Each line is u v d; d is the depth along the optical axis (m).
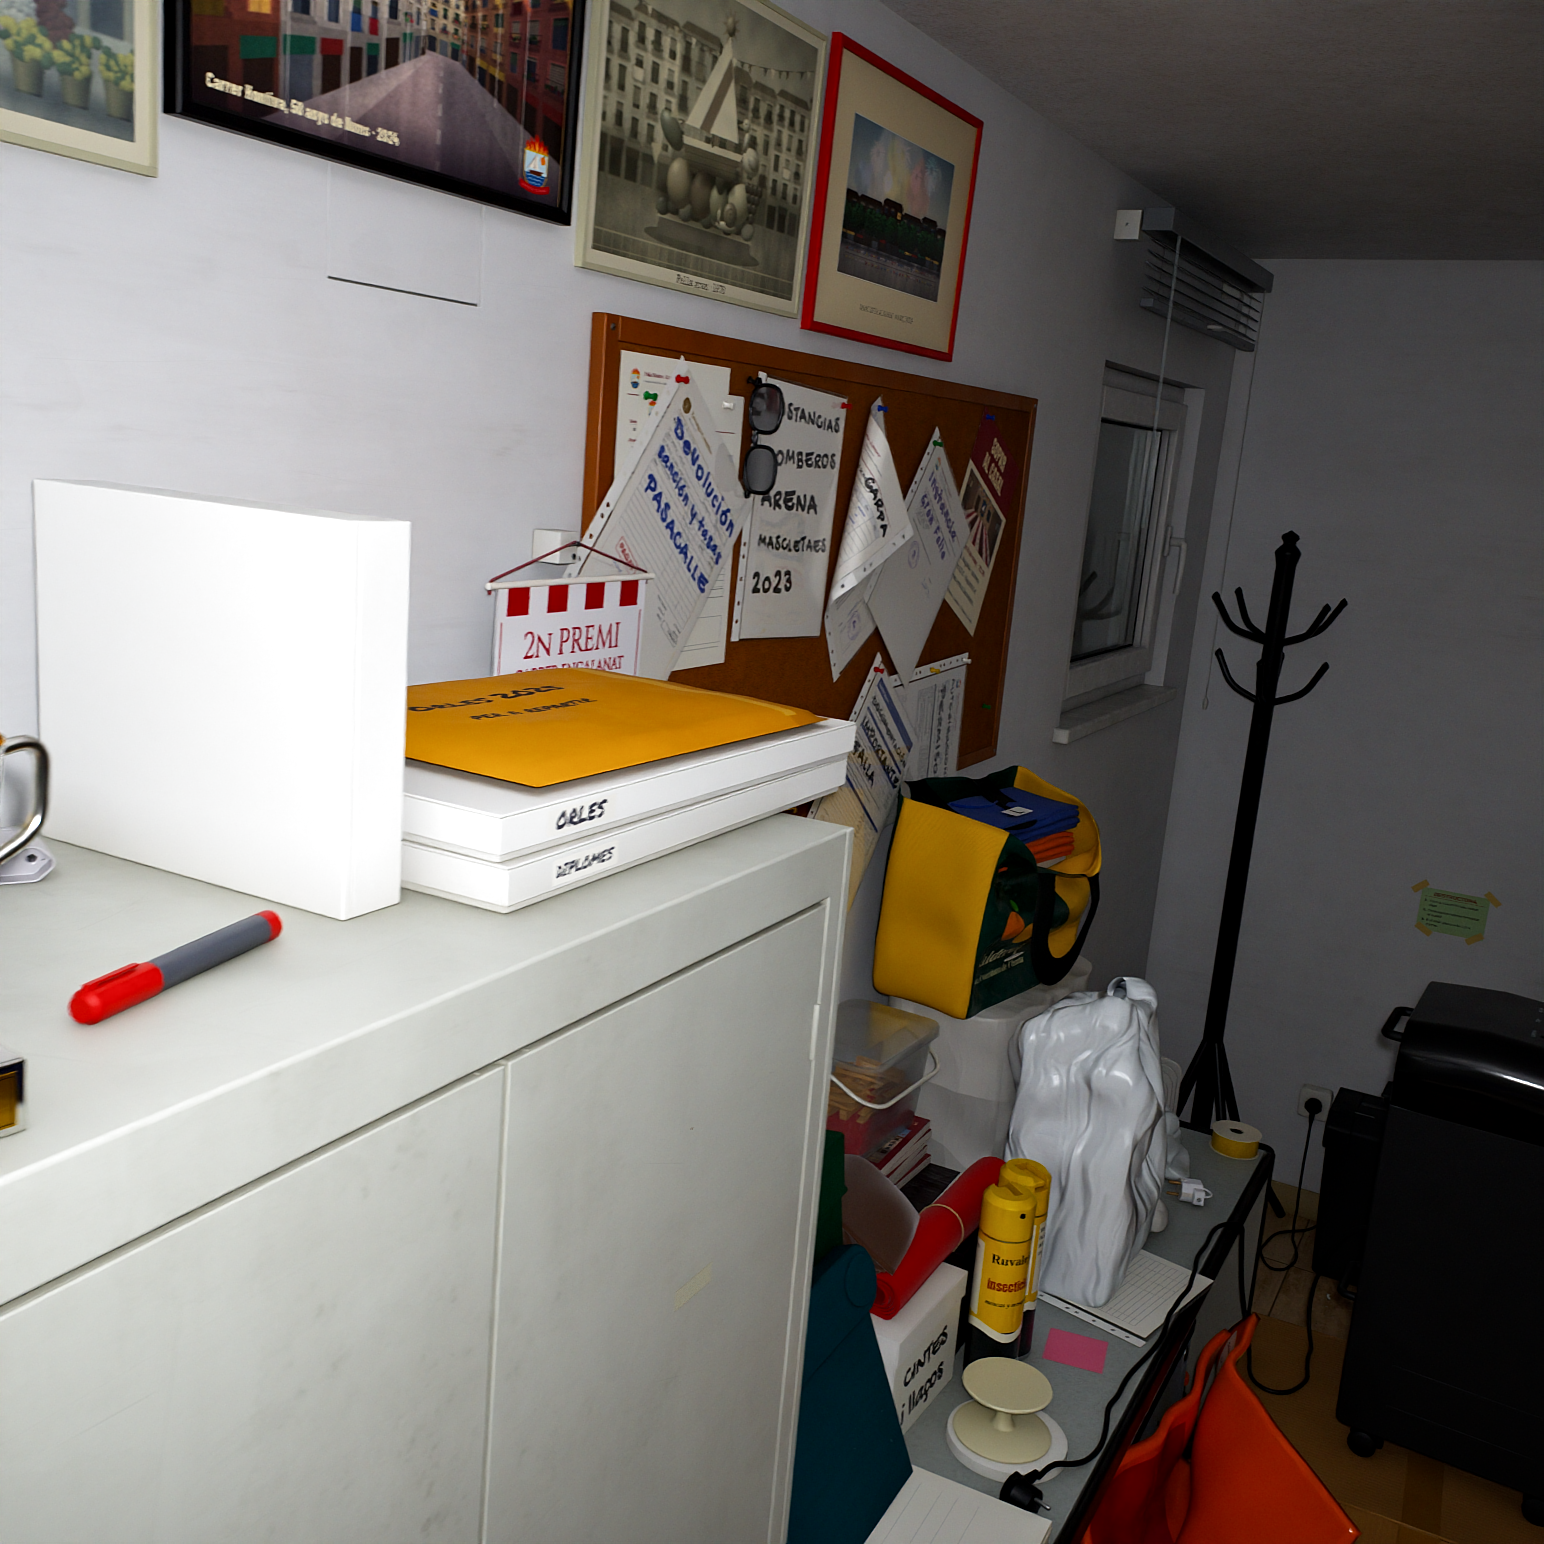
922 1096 2.261
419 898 0.895
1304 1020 3.899
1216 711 3.887
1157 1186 2.150
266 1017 0.705
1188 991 4.032
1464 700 3.609
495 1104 0.802
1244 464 3.766
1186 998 4.037
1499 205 2.811
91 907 0.834
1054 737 2.978
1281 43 1.885
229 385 1.091
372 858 0.855
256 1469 0.690
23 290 0.945
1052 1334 2.000
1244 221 3.173
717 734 1.089
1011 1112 2.246
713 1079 1.019
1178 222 2.738
